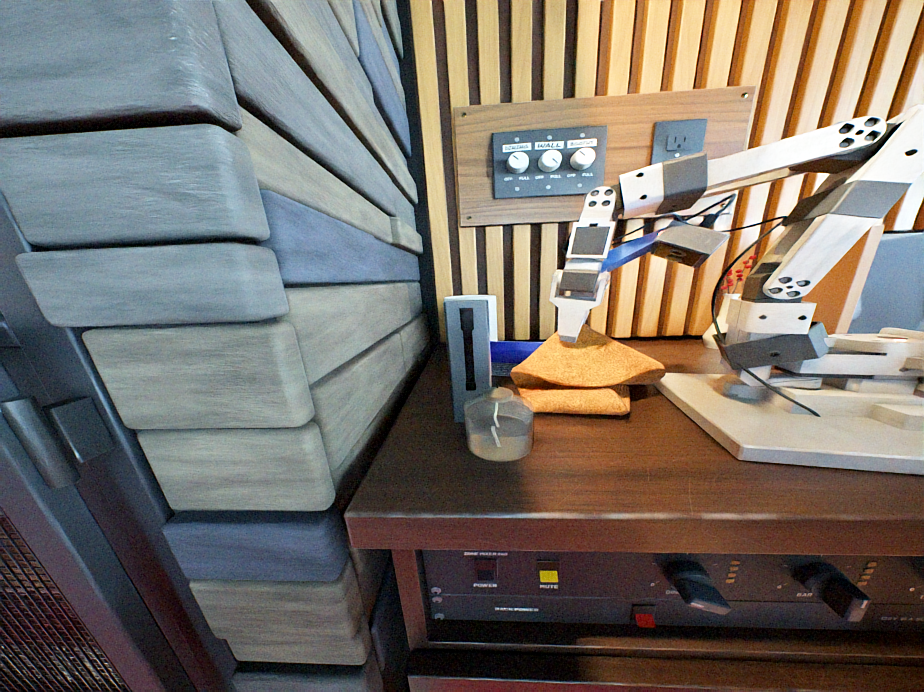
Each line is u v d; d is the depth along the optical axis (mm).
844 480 173
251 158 134
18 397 132
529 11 401
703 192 212
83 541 152
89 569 154
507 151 438
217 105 109
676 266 497
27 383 155
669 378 314
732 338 252
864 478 174
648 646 249
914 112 164
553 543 161
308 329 168
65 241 124
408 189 428
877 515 148
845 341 219
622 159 439
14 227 127
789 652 242
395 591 288
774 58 410
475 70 435
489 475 189
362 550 216
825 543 153
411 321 449
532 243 507
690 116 419
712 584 225
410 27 422
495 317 461
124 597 168
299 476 163
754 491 167
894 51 396
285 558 172
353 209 248
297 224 156
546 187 450
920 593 234
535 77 434
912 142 166
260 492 168
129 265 119
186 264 118
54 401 155
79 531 151
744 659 247
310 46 170
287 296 152
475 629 266
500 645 255
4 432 129
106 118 109
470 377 239
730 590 243
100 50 99
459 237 496
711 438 221
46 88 103
